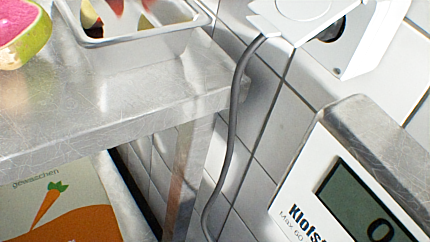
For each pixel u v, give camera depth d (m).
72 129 0.359
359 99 0.295
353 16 0.274
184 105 0.421
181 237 0.787
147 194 1.114
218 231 0.750
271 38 0.444
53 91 0.390
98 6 0.520
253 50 0.268
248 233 0.643
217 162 0.661
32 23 0.376
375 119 0.281
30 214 0.812
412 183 0.240
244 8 0.468
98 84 0.410
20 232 0.780
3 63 0.364
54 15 0.491
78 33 0.363
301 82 0.424
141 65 0.436
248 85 0.467
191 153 0.557
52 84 0.397
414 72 0.300
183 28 0.402
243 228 0.653
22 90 0.382
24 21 0.382
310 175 0.308
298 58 0.416
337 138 0.271
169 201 0.701
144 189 1.125
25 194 0.846
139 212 1.072
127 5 0.535
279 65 0.447
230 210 0.680
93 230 0.833
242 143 0.575
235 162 0.607
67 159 0.371
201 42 0.503
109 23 0.494
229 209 0.682
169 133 0.811
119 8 0.525
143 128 0.408
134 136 0.409
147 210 1.180
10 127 0.345
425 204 0.230
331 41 0.302
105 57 0.390
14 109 0.362
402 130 0.278
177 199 0.659
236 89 0.287
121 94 0.405
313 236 0.328
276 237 0.571
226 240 0.730
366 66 0.312
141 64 0.432
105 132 0.377
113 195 1.094
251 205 0.606
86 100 0.389
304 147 0.304
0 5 0.398
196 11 0.434
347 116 0.277
